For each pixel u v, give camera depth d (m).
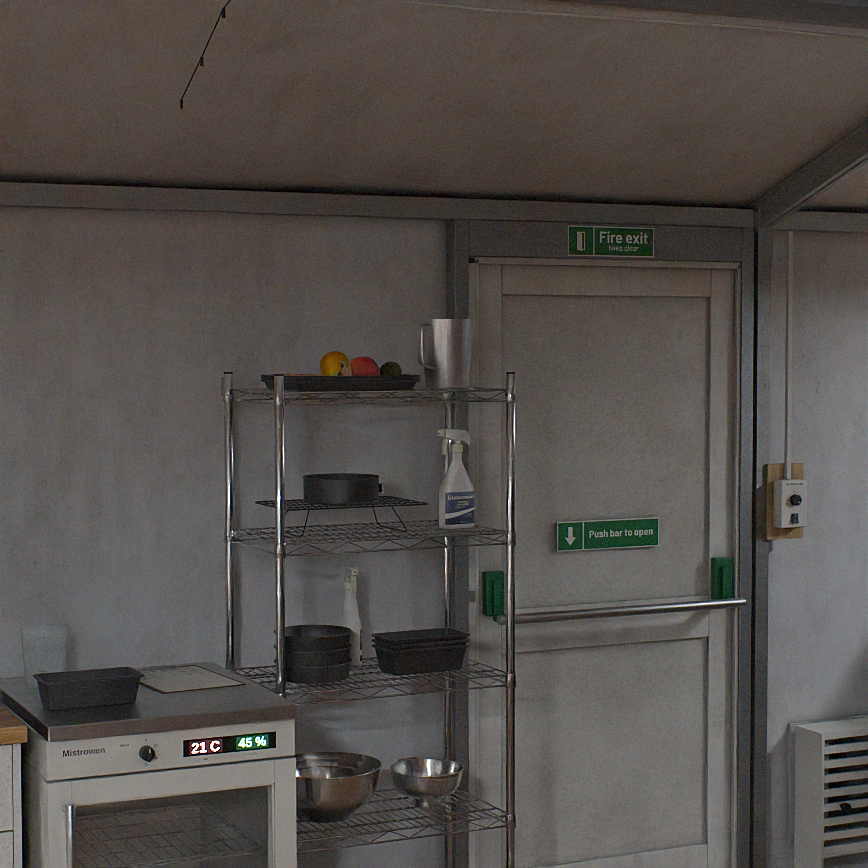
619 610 5.418
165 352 4.935
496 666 5.379
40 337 4.792
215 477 5.011
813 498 5.877
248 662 5.078
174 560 4.971
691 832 5.714
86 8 3.935
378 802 5.270
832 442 5.902
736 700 5.725
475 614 5.319
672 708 5.662
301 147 4.782
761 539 5.723
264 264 5.041
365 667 5.235
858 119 5.158
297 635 4.872
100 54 4.136
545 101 4.710
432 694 5.326
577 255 5.398
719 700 5.722
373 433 5.210
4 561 4.779
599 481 5.514
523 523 5.409
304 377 4.601
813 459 5.870
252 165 4.858
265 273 5.044
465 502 4.909
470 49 4.374
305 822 5.175
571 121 4.859
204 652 5.019
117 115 4.444
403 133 4.779
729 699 5.738
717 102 4.883
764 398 5.704
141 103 4.396
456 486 4.895
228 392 4.872
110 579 4.903
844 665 5.964
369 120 4.670
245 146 4.724
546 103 4.723
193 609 5.000
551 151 5.046
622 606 5.435
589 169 5.227
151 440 4.929
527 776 5.454
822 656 5.921
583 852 5.549
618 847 5.601
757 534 5.716
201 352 4.979
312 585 5.152
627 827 5.612
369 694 5.244
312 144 4.772
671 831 5.682
